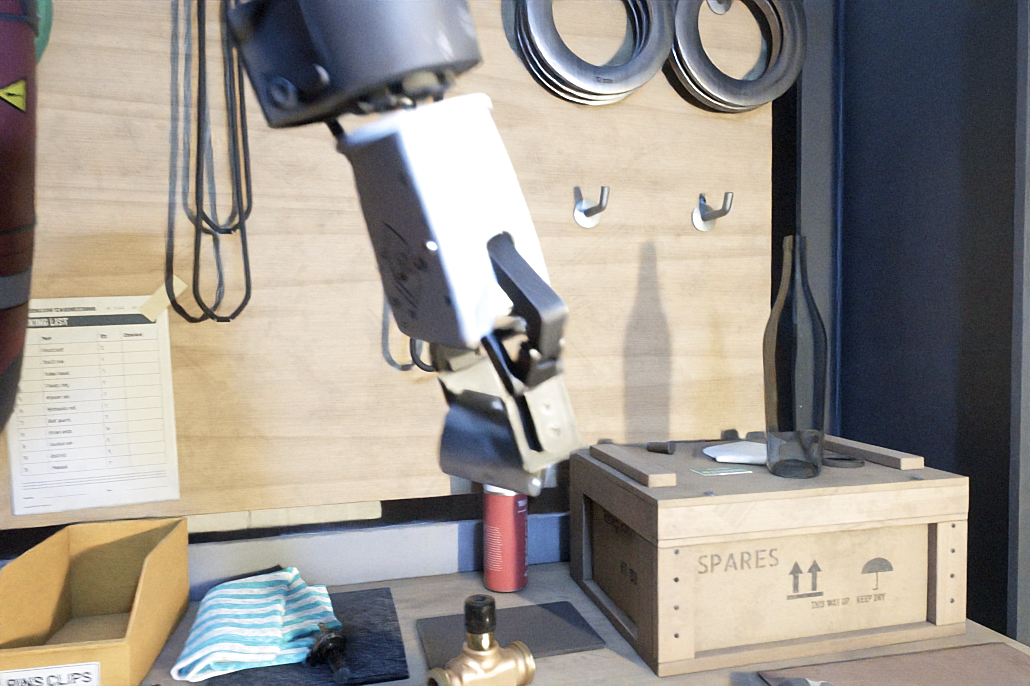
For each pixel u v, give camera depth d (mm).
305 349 1046
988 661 794
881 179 1247
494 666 644
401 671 783
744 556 810
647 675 777
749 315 1252
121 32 965
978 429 1071
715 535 782
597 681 765
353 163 336
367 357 1071
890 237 1230
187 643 822
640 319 1194
